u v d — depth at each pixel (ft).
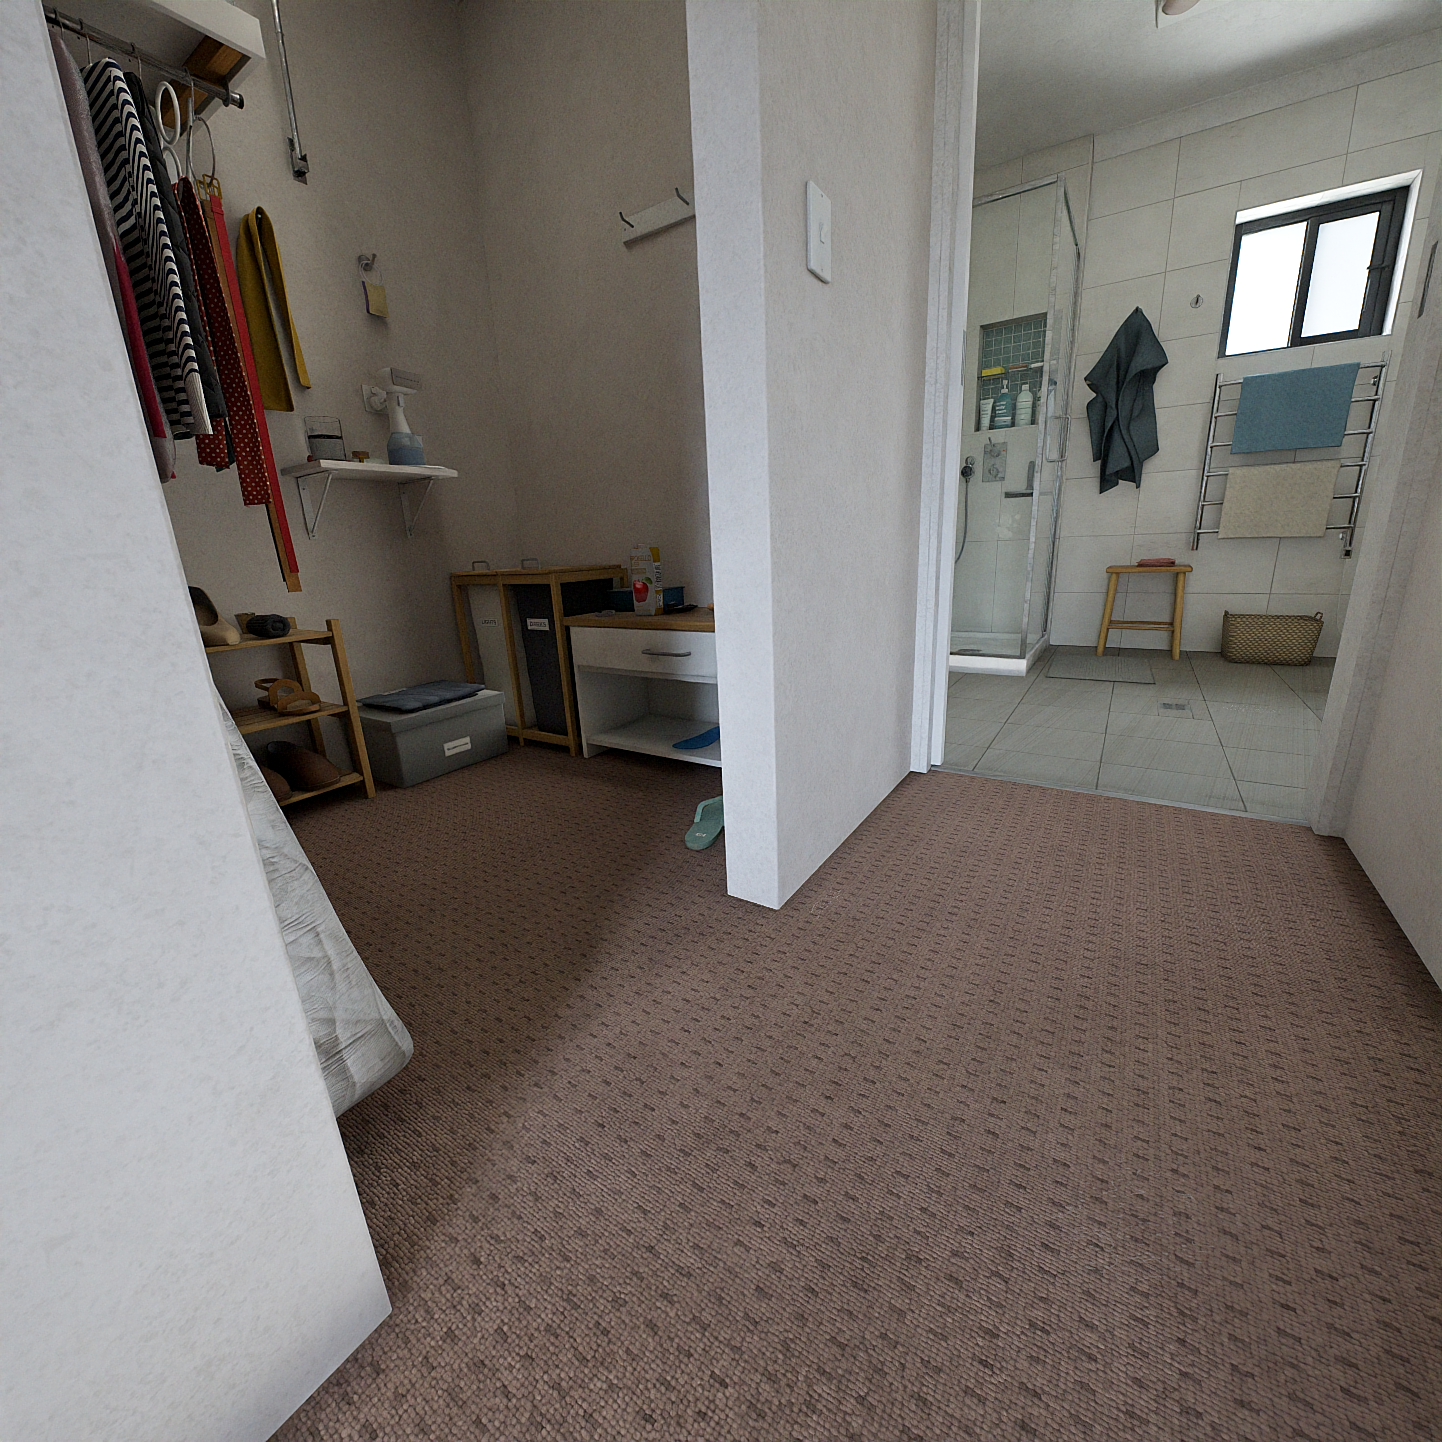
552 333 6.759
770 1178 2.100
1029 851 4.189
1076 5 6.979
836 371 3.501
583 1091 2.476
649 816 5.017
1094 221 9.835
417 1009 2.969
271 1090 1.428
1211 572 10.166
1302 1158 2.064
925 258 4.542
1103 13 7.099
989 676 9.393
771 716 3.339
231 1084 1.356
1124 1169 2.066
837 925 3.482
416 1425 1.517
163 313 3.538
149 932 1.207
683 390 6.065
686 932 3.481
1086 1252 1.830
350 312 5.896
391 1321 1.736
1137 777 5.340
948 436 5.004
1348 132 8.147
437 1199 2.073
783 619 3.299
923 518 5.116
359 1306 1.672
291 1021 1.449
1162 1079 2.400
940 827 4.597
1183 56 7.794
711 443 3.122
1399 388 3.716
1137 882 3.757
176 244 3.583
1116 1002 2.809
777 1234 1.925
